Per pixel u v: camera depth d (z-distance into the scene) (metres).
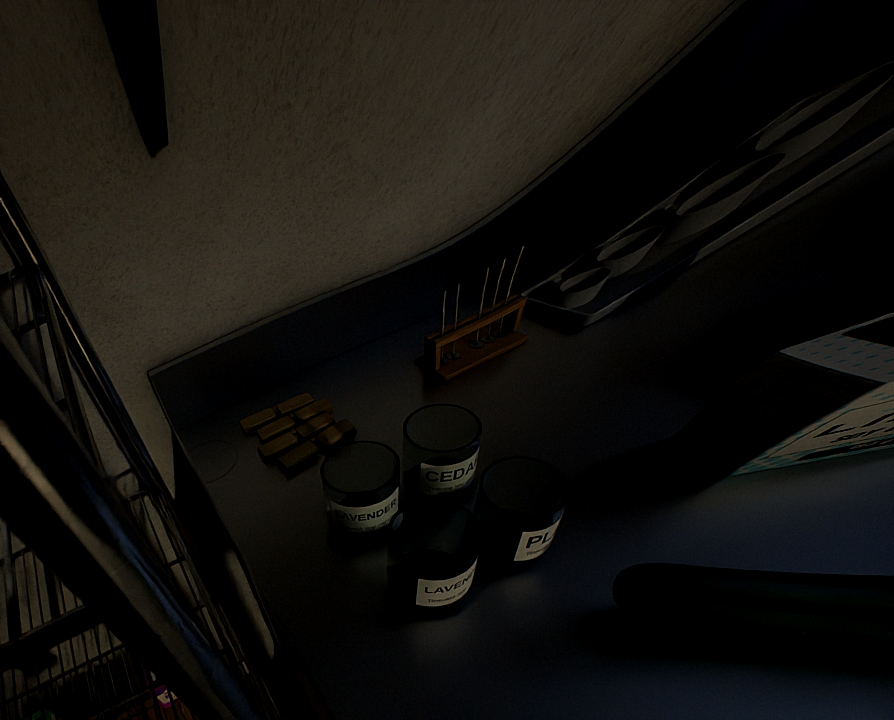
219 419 0.651
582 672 0.347
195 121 0.447
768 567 0.367
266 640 1.212
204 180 0.472
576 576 0.392
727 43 0.623
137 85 0.411
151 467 0.573
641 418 0.470
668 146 0.660
